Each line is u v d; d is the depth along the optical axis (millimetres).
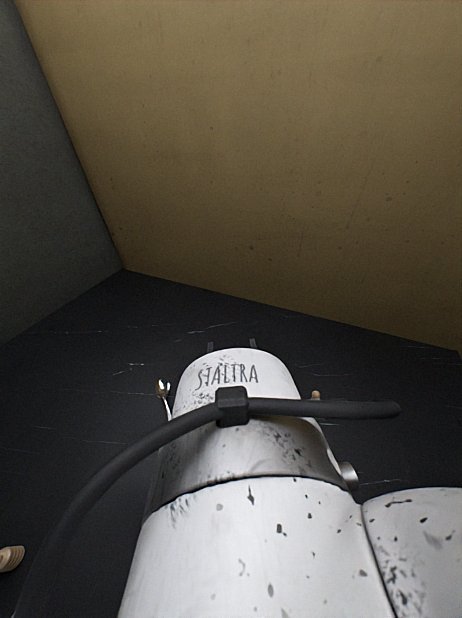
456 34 263
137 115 468
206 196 529
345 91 331
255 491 51
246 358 116
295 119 374
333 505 53
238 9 317
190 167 498
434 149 334
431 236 408
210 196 525
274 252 557
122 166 563
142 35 378
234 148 439
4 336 535
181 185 535
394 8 268
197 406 92
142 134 490
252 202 496
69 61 449
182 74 393
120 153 541
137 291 667
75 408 382
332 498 55
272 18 311
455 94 293
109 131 515
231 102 392
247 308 604
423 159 346
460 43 266
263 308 604
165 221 626
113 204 660
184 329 539
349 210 432
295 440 66
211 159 469
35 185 522
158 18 356
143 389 412
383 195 396
